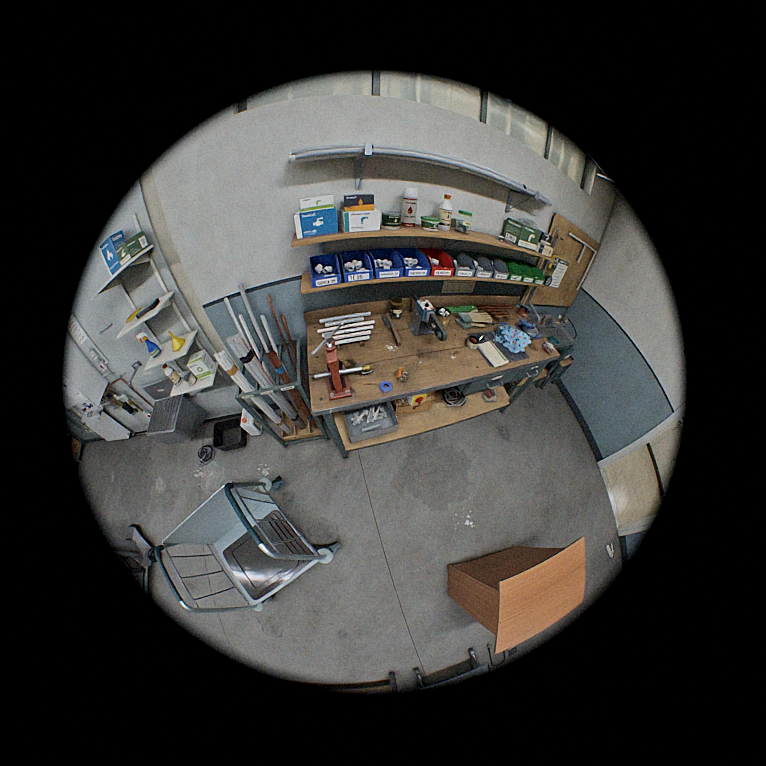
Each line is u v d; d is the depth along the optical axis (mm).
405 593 944
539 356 1075
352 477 1506
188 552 892
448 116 329
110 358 671
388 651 590
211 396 1417
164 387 1107
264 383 975
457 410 1651
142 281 527
